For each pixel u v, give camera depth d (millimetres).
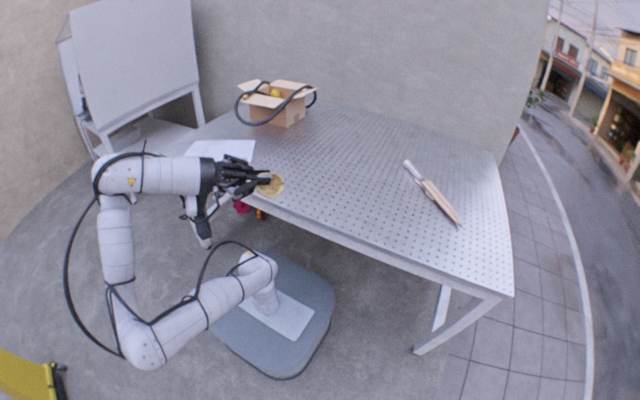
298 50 1495
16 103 970
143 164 342
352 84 1488
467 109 1210
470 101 1172
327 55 1432
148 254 1366
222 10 1495
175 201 1754
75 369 667
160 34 1289
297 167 878
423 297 1244
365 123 1192
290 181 817
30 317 740
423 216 714
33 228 1338
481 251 610
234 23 1541
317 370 958
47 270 1077
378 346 1046
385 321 1147
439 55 1106
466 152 1049
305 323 853
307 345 796
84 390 601
